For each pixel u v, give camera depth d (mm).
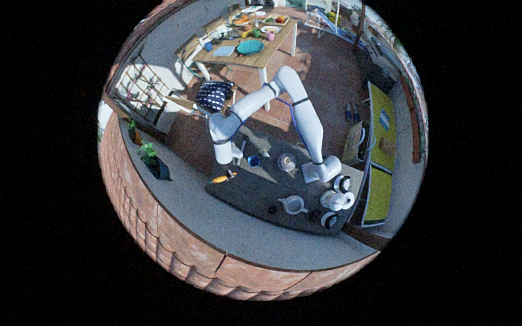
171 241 246
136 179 336
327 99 1554
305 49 1902
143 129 1035
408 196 294
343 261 215
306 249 432
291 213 665
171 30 903
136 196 308
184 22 1001
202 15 1195
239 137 922
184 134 1587
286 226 710
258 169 844
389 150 857
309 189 772
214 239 335
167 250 407
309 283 138
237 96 1676
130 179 340
